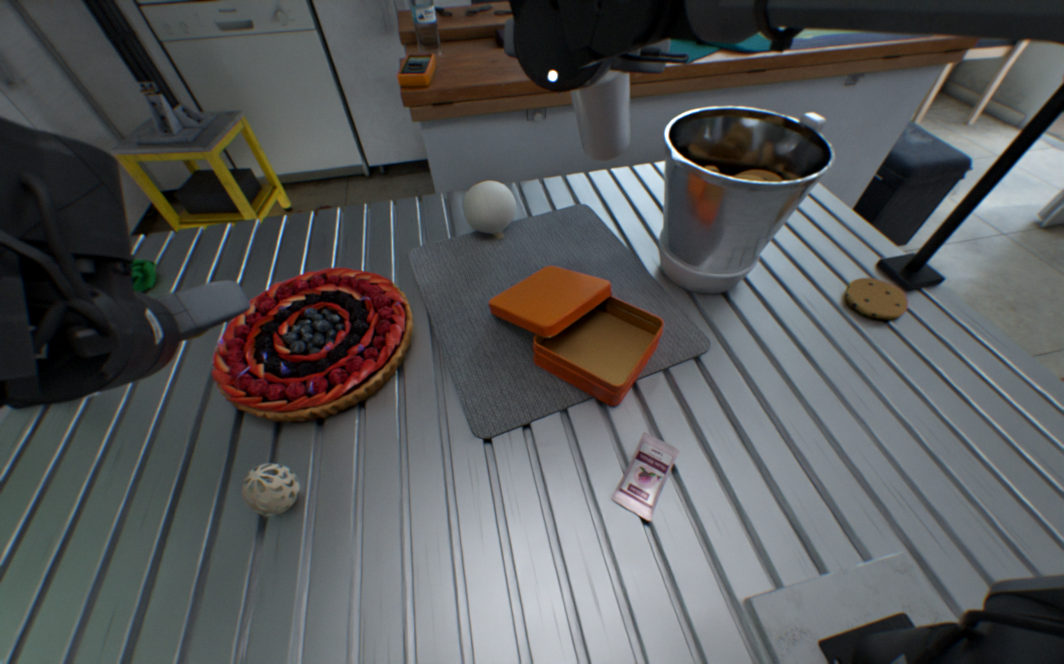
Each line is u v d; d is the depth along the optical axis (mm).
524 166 1211
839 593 358
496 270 635
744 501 419
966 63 2800
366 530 407
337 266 671
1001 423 469
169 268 655
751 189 441
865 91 1265
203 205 1838
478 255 658
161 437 472
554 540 410
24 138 172
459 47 1277
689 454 451
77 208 186
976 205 523
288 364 485
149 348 225
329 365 492
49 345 185
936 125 2638
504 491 429
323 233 706
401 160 2252
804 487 427
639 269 632
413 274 638
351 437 469
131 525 413
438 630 355
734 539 397
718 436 464
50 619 364
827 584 362
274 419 465
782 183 432
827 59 1138
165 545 401
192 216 1860
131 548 399
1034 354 1510
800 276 624
